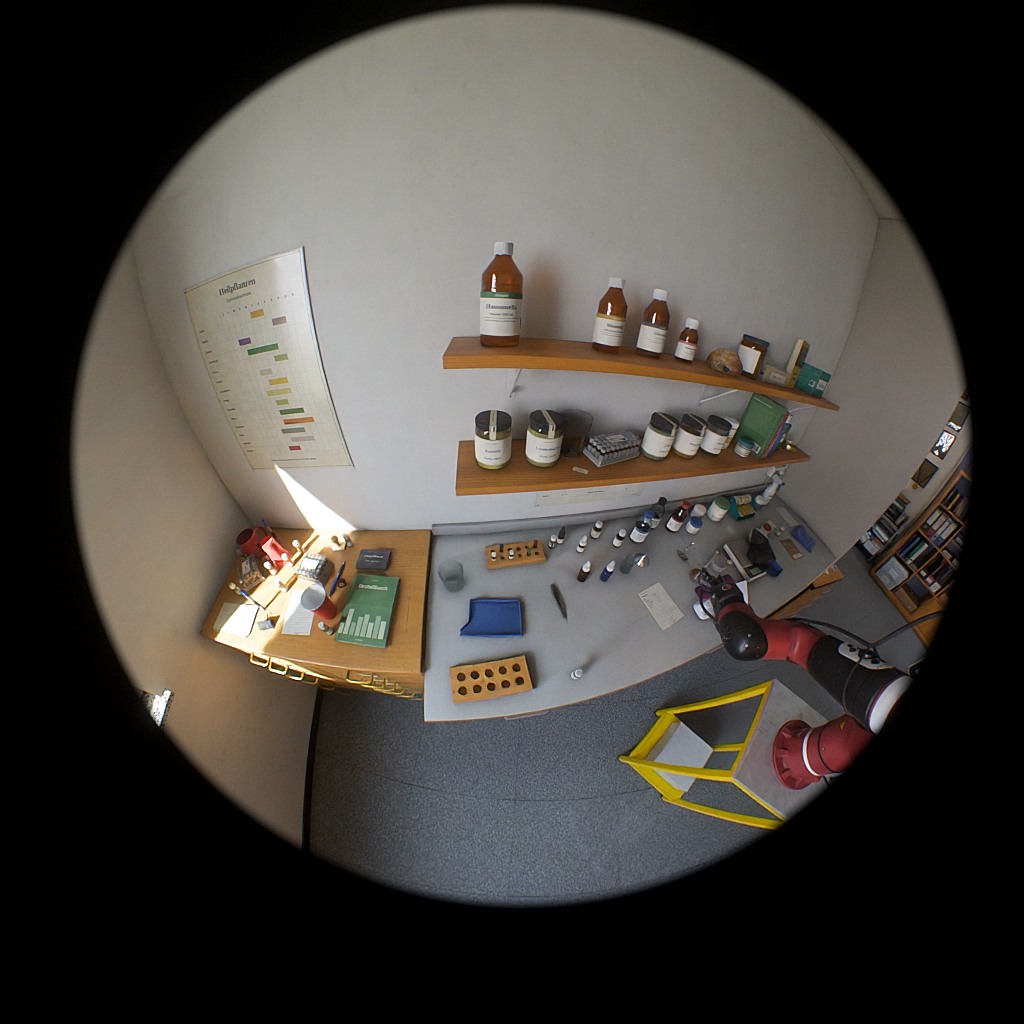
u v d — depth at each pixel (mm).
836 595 1256
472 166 321
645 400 709
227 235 250
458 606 674
